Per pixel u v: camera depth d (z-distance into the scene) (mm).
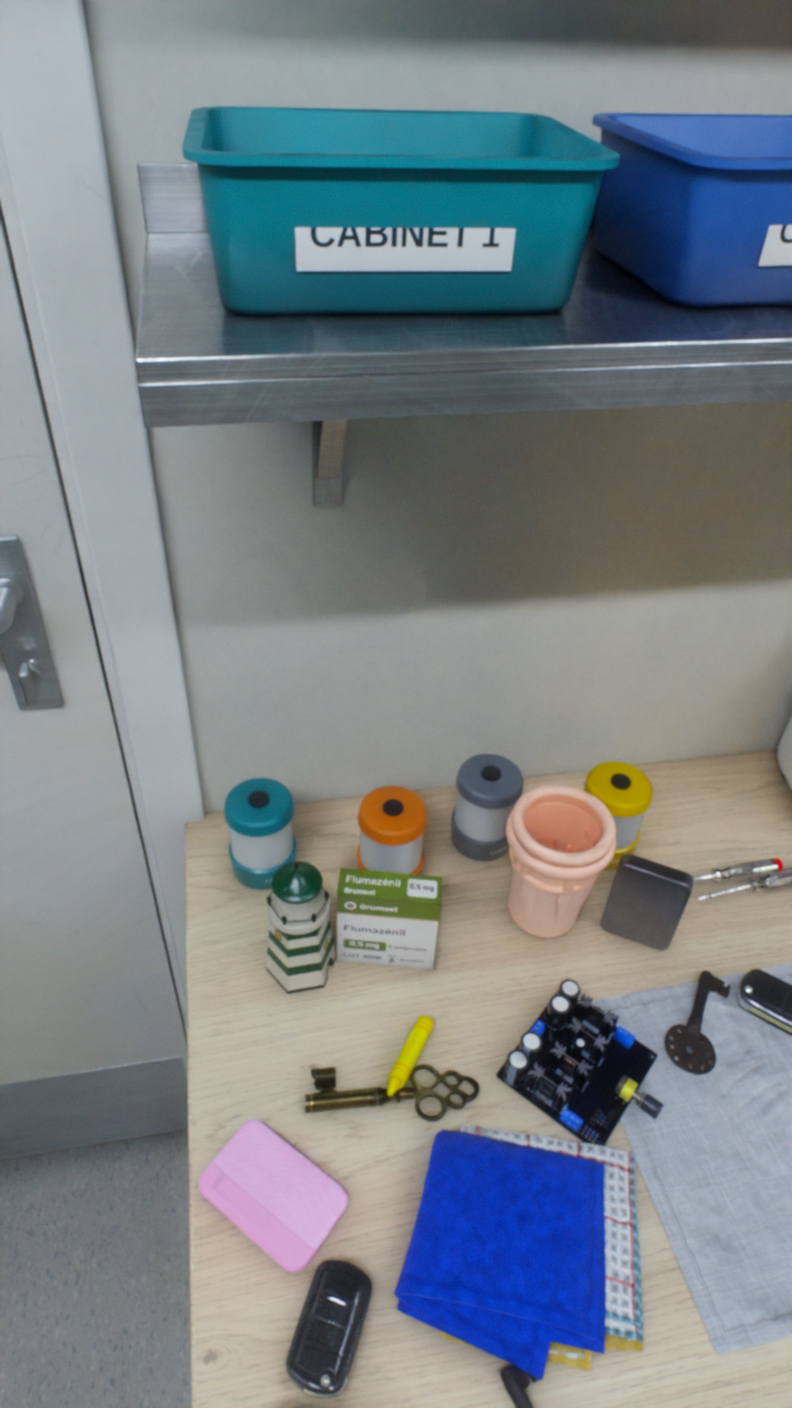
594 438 746
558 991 771
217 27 523
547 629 873
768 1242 645
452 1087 720
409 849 830
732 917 866
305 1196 648
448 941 834
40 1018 1143
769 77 593
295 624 814
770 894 889
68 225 563
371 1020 770
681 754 1036
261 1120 701
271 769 929
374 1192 663
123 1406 1149
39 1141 1351
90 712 835
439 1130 700
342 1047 750
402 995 790
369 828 815
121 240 586
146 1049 1238
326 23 531
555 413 724
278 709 877
